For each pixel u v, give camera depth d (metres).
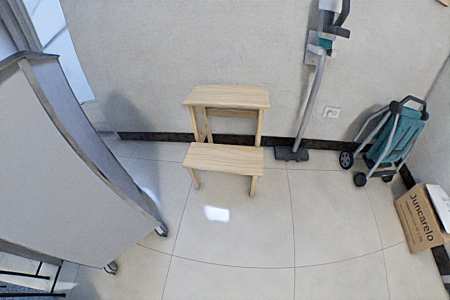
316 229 0.649
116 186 0.398
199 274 0.546
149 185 0.904
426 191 0.397
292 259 0.564
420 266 0.276
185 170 0.981
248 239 0.659
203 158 0.717
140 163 1.041
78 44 0.580
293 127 0.945
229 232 0.691
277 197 0.809
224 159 0.706
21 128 0.124
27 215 0.159
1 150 0.094
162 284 0.499
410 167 0.662
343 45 0.511
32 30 0.423
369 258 0.457
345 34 0.321
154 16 0.528
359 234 0.570
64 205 0.255
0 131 0.087
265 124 0.962
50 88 0.194
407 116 0.420
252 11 0.498
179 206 0.801
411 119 0.407
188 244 0.651
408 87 0.500
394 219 0.553
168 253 0.614
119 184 0.469
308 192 0.809
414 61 0.374
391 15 0.283
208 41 0.628
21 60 0.082
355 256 0.494
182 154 1.085
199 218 0.750
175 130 1.101
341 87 0.678
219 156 0.721
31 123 0.141
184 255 0.610
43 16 0.391
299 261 0.551
